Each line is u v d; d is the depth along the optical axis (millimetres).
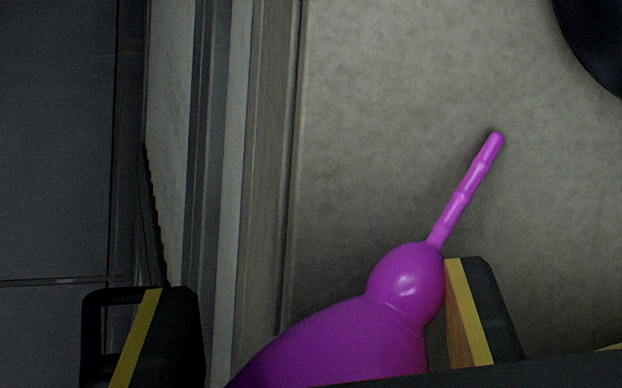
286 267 215
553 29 225
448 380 142
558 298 239
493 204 228
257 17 255
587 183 236
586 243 239
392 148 215
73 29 962
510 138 226
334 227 214
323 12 204
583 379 142
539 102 227
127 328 1037
